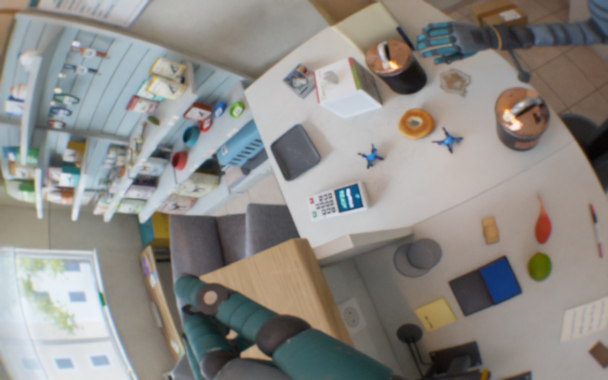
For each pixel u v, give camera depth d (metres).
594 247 0.305
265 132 0.906
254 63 1.348
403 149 0.616
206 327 0.099
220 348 0.084
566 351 0.273
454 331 0.477
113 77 1.025
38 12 0.413
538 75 0.897
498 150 0.476
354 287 0.602
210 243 1.406
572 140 0.359
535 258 0.372
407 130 0.584
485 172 0.493
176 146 1.751
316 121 0.780
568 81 0.778
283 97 0.875
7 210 1.401
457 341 0.466
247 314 0.092
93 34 0.725
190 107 1.435
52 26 0.538
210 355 0.078
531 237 0.413
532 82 0.926
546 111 0.307
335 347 0.074
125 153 1.541
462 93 0.528
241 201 2.108
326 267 0.528
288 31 1.182
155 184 1.918
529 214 0.423
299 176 0.797
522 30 0.301
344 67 0.593
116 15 0.704
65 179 1.241
